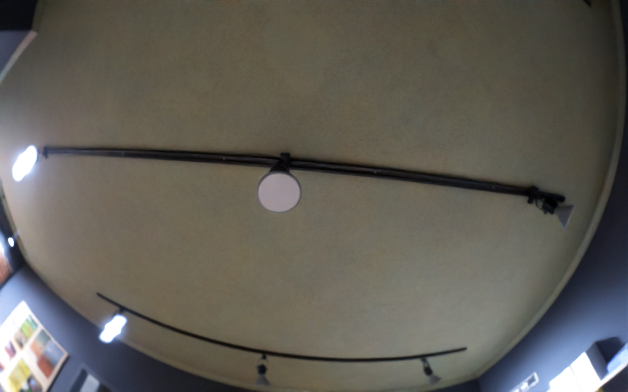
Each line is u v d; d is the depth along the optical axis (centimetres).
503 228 85.6
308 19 59.1
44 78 61.1
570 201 76.6
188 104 71.8
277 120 73.3
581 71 46.8
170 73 66.9
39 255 150.6
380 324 115.7
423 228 87.2
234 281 106.2
